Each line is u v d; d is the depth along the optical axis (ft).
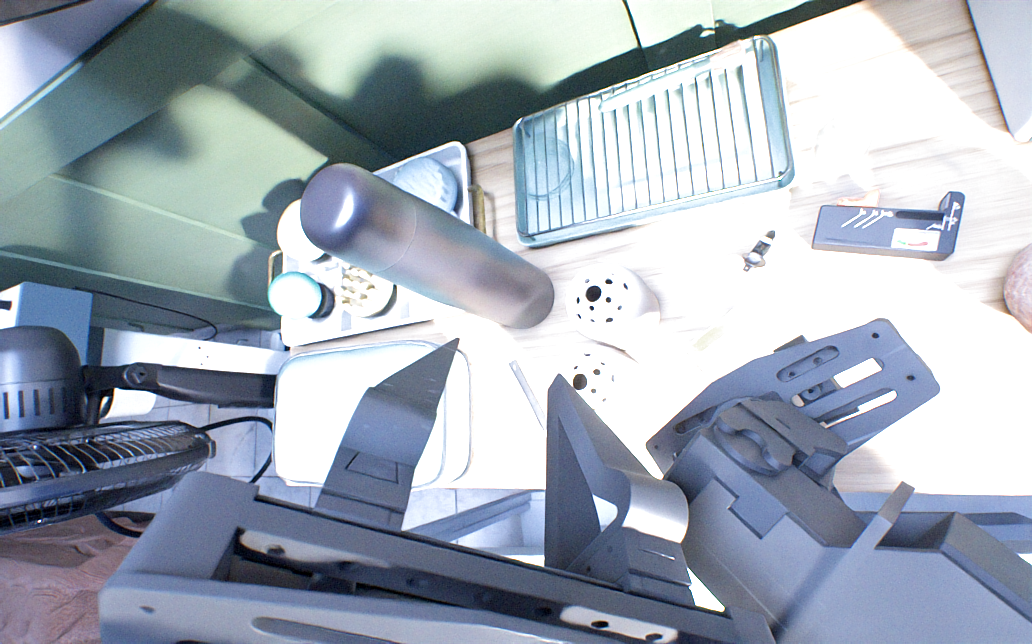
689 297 1.655
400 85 1.984
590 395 1.406
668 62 1.892
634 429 1.678
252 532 0.304
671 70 1.725
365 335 2.325
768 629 0.414
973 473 1.262
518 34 1.756
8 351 2.192
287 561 0.323
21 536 5.998
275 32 1.653
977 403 1.277
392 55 1.823
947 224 1.301
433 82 1.977
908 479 1.321
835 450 0.647
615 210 1.813
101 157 2.370
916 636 0.424
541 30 1.744
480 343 2.018
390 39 1.749
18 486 1.771
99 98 1.922
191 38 1.660
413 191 2.086
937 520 0.502
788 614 0.500
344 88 1.984
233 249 3.525
